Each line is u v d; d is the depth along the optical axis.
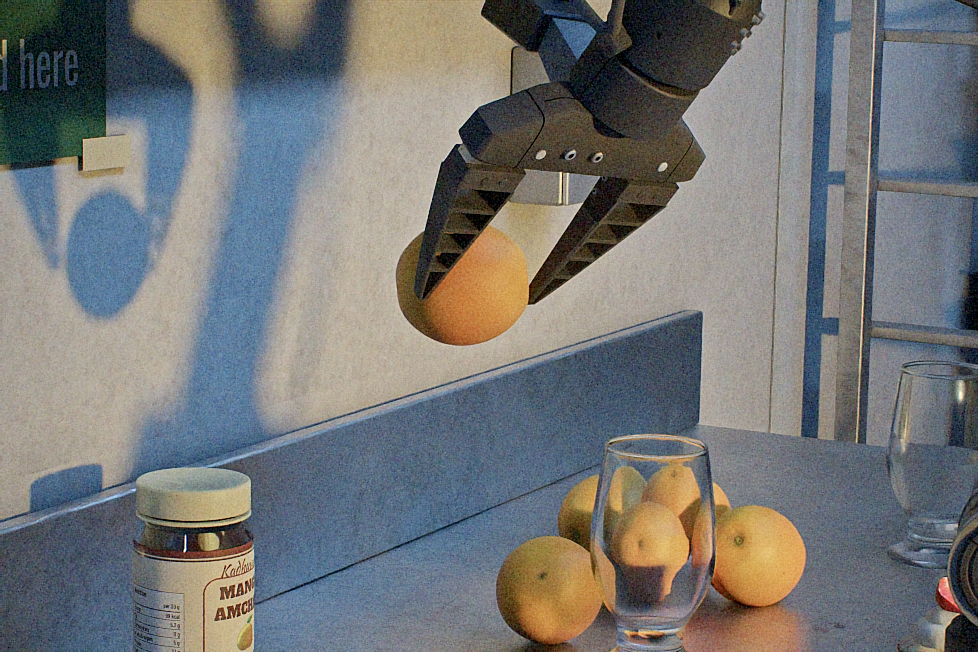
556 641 1.482
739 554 1.564
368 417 1.671
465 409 1.791
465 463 1.798
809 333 2.443
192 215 1.500
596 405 1.984
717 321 2.234
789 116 2.335
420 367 1.764
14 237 1.353
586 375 1.963
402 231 1.723
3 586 1.344
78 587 1.403
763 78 2.277
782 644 1.507
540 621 1.466
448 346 1.797
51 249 1.383
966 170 2.842
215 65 1.506
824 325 2.478
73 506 1.397
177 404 1.504
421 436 1.737
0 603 1.343
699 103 2.154
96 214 1.416
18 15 1.333
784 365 2.391
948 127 2.769
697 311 2.153
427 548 1.722
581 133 1.182
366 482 1.676
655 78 1.168
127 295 1.449
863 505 1.876
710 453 2.052
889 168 2.607
